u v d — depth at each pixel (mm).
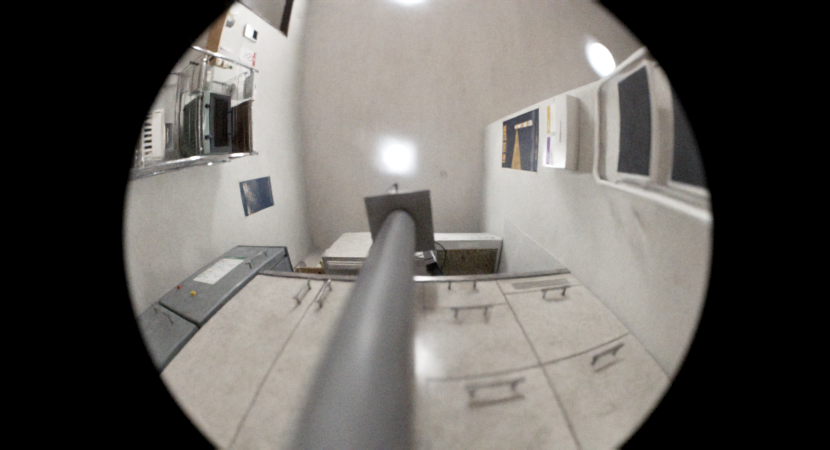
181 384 201
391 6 1392
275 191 1625
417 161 2102
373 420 114
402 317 250
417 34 1559
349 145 2031
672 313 246
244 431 189
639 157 307
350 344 181
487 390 351
